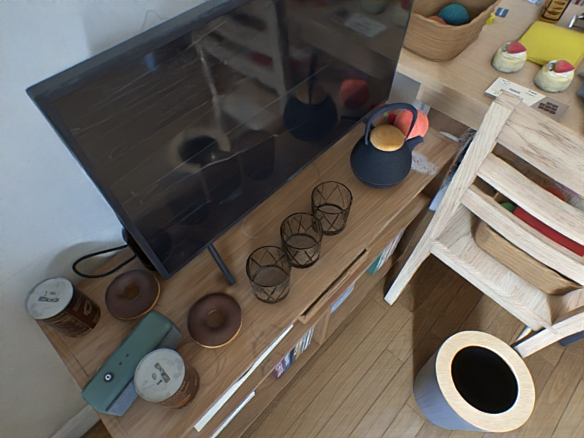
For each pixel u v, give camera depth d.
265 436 1.182
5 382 0.812
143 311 0.706
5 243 0.616
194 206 0.633
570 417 1.198
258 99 0.590
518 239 0.791
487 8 1.053
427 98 1.107
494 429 0.919
